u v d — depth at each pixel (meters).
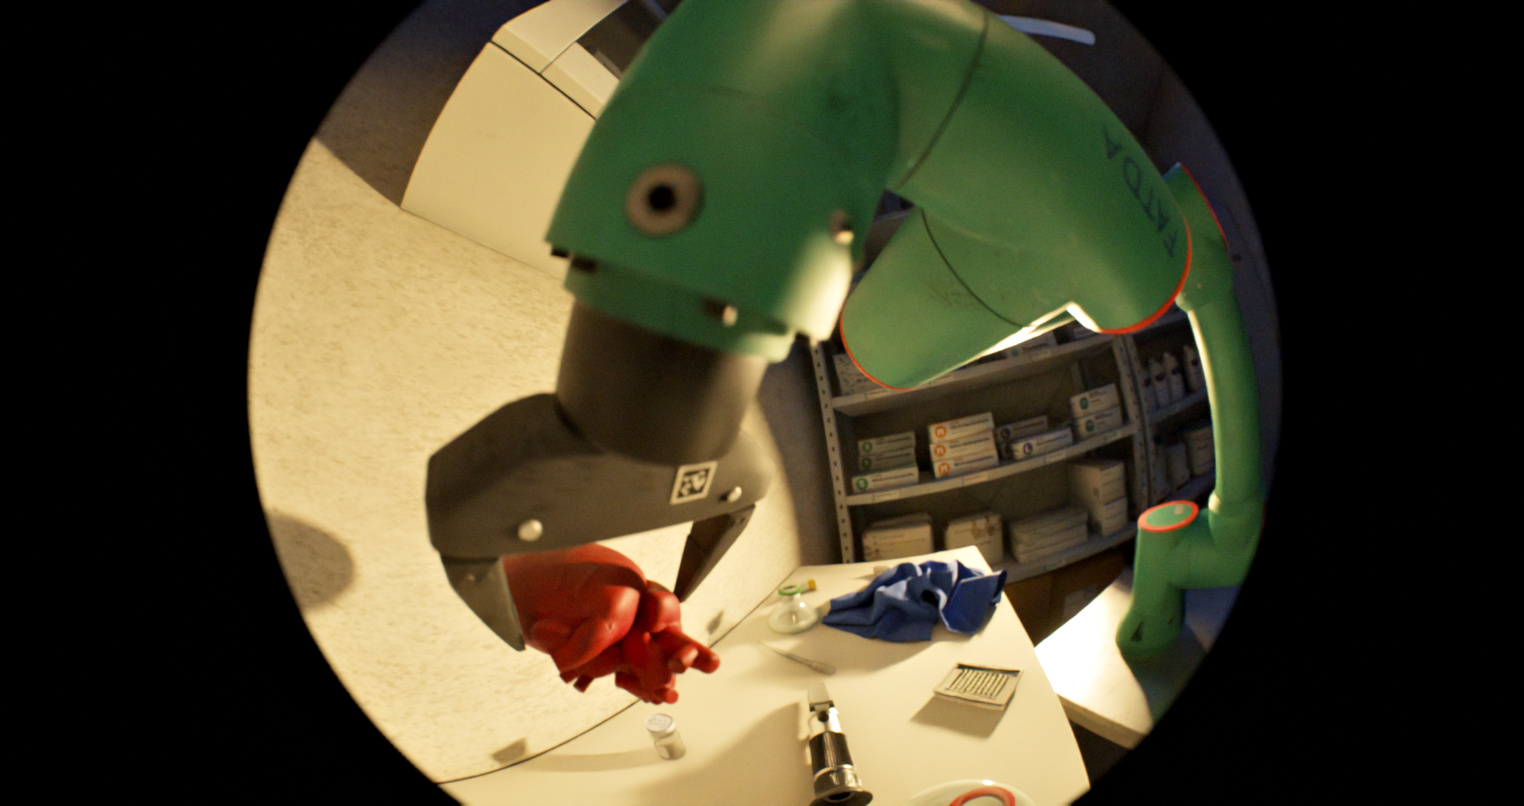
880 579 0.480
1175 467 0.503
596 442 0.064
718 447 0.078
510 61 0.079
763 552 0.633
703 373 0.065
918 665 0.263
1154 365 0.617
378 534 0.094
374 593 0.068
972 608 0.334
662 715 0.181
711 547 0.135
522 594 0.095
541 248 0.263
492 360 0.234
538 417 0.064
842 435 1.506
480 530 0.050
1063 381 1.088
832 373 1.577
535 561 0.113
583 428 0.064
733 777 0.129
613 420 0.062
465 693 0.091
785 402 0.964
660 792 0.099
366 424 0.107
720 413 0.072
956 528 0.926
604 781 0.097
